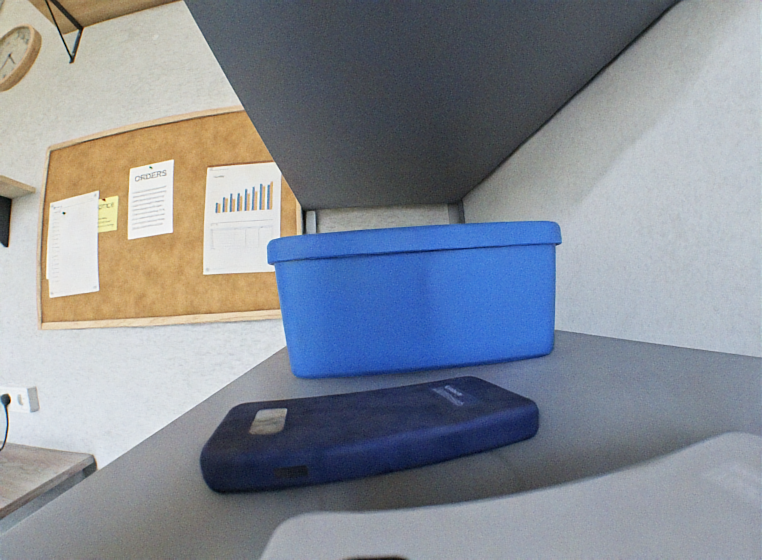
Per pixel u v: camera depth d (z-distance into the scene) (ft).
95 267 2.484
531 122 1.345
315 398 0.532
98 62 2.604
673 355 0.678
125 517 0.246
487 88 1.090
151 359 2.561
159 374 2.562
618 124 0.931
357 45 0.841
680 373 0.542
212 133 2.651
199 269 2.593
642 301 0.924
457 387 0.538
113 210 2.528
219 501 0.300
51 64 2.537
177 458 0.394
